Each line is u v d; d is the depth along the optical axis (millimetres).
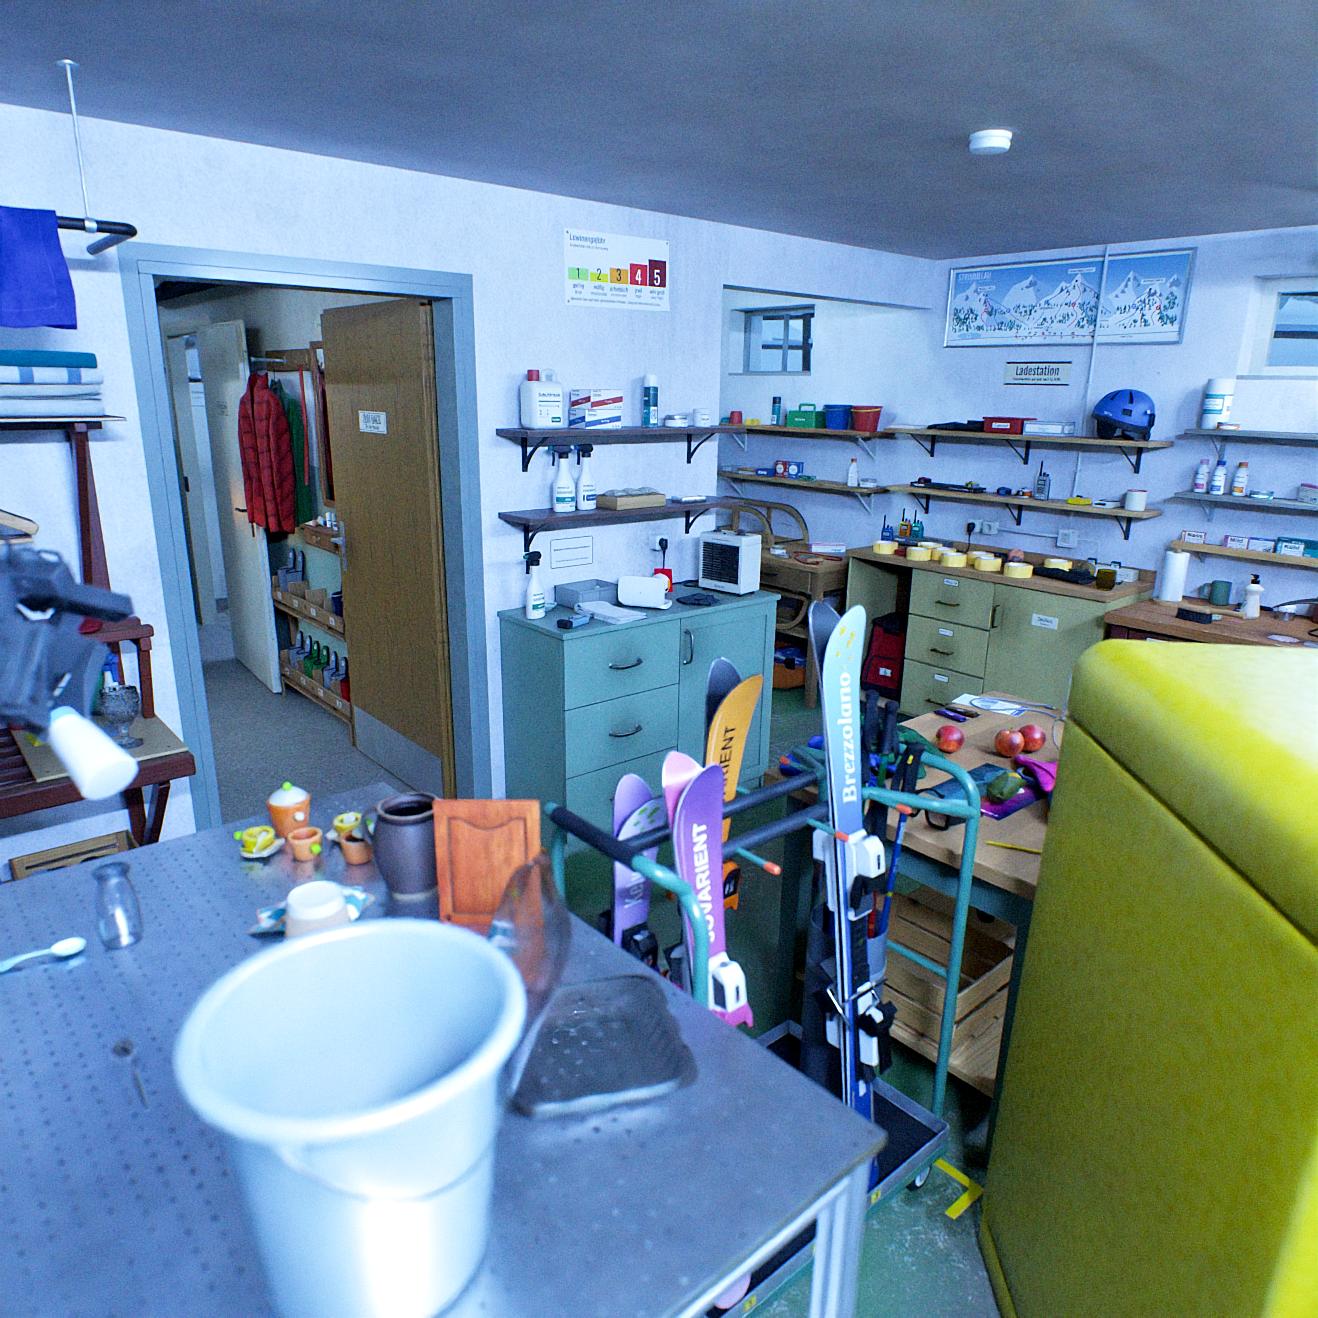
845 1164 997
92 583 2605
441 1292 814
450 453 3343
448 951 927
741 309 5888
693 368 3905
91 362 2291
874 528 5363
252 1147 720
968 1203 2047
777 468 5664
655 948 1710
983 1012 2282
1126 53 1824
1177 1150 1186
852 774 1750
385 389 3602
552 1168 985
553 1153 1005
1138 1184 1281
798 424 5432
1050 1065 1612
